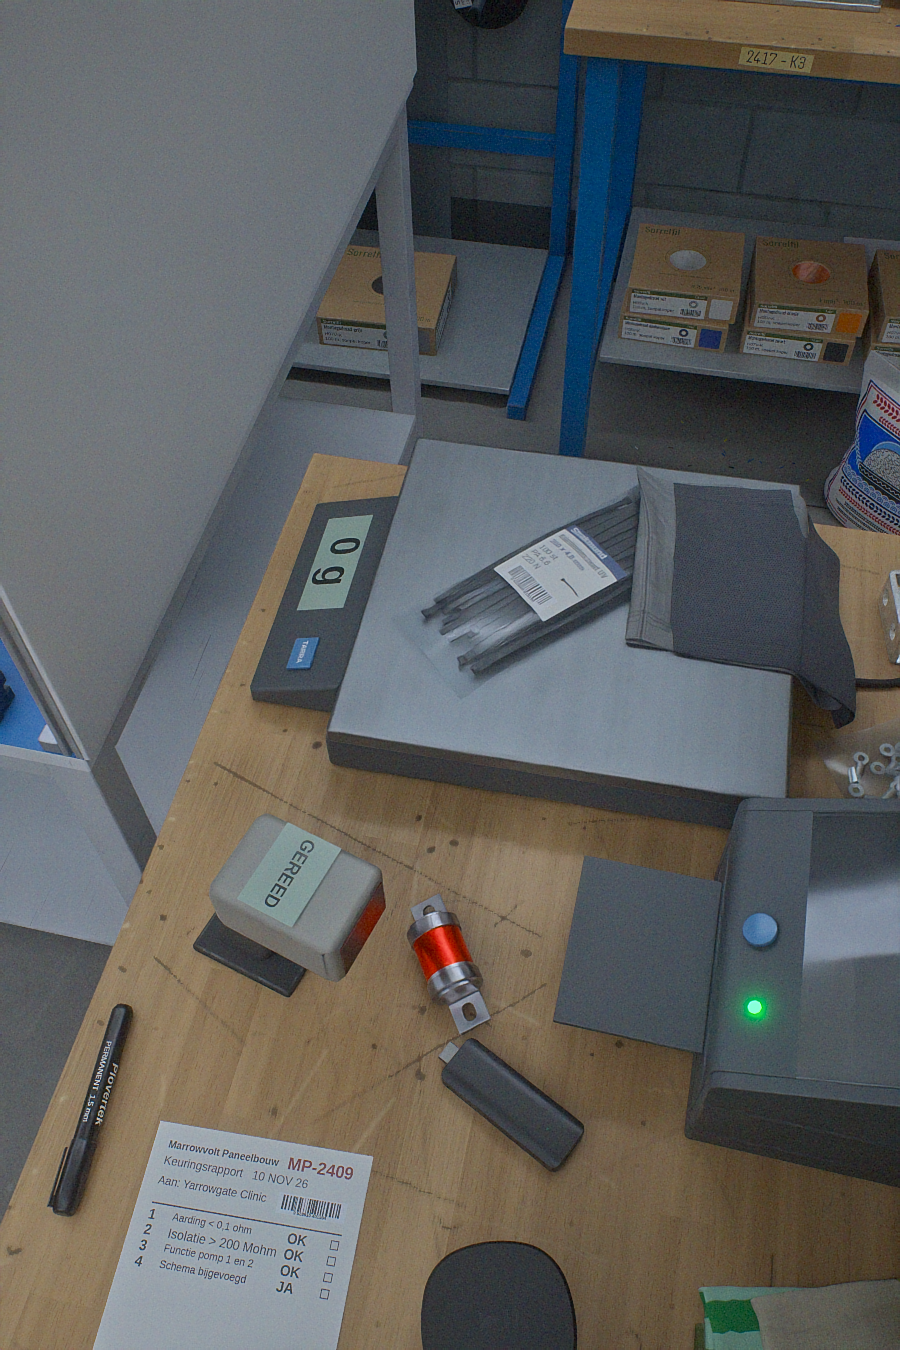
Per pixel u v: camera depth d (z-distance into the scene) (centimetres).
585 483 105.0
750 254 250.2
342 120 142.3
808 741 97.3
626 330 233.0
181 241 104.1
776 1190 77.3
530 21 243.3
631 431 249.0
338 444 214.7
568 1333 66.3
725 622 95.1
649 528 97.4
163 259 101.2
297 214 132.4
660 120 254.0
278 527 203.0
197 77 101.7
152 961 87.3
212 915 89.3
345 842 92.7
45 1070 172.9
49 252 83.3
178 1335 72.9
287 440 215.5
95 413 94.0
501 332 260.1
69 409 89.9
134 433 101.5
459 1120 80.2
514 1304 67.2
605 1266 74.8
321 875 74.2
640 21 168.2
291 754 97.6
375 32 149.2
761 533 100.5
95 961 182.5
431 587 98.4
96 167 87.7
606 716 90.5
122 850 121.1
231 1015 84.8
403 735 89.9
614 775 87.6
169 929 88.8
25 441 84.5
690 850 91.7
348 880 74.2
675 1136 79.4
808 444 245.7
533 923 88.5
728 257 230.0
